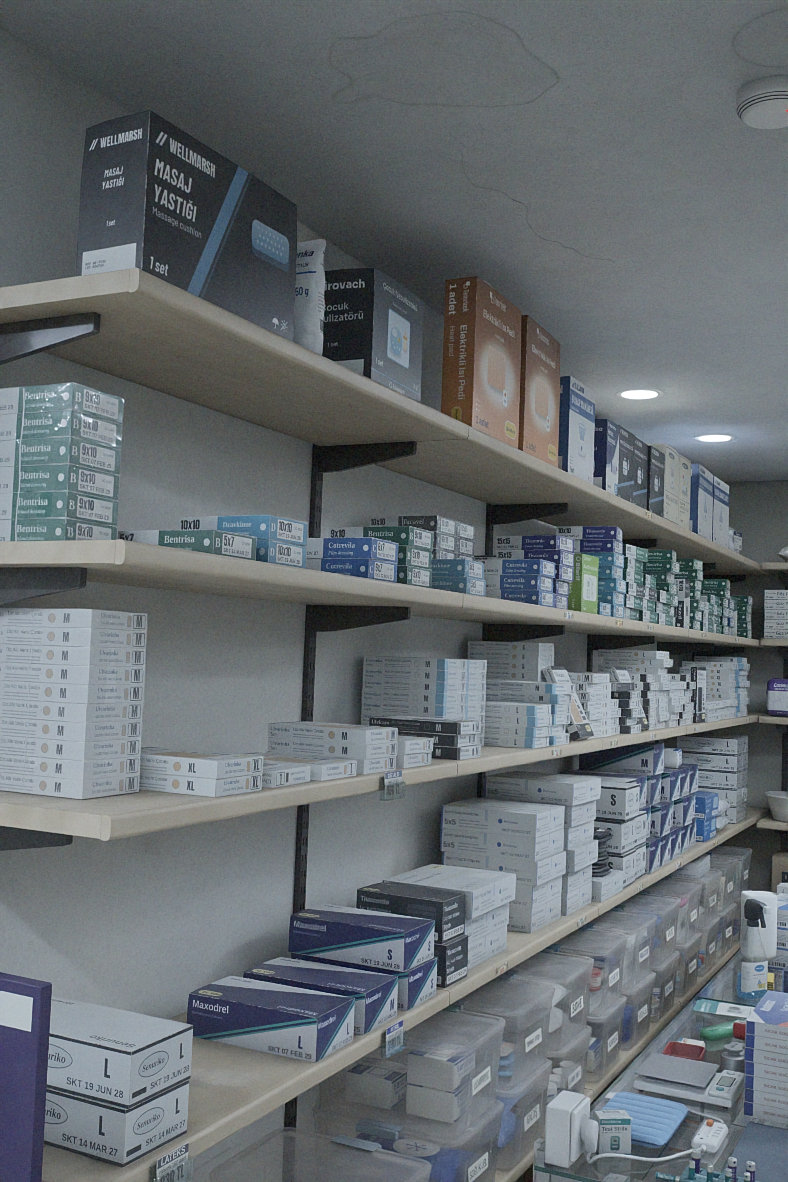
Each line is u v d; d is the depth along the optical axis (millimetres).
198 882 2075
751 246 2407
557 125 1896
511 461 2505
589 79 1742
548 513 3154
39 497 1524
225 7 1583
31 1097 1204
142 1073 1434
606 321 2973
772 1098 2287
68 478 1507
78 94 1797
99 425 1559
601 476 3124
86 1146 1435
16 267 1685
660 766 3745
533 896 2703
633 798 3327
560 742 2788
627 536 3904
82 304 1466
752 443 4514
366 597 1987
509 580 2692
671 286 2680
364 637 2614
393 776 1977
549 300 2817
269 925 2278
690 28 1593
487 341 2396
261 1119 2257
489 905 2409
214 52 1704
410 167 2080
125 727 1563
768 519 5376
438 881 2424
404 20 1599
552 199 2200
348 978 2019
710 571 5210
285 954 2330
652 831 3652
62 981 1775
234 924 2174
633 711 3331
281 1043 1819
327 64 1726
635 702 3372
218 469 2123
